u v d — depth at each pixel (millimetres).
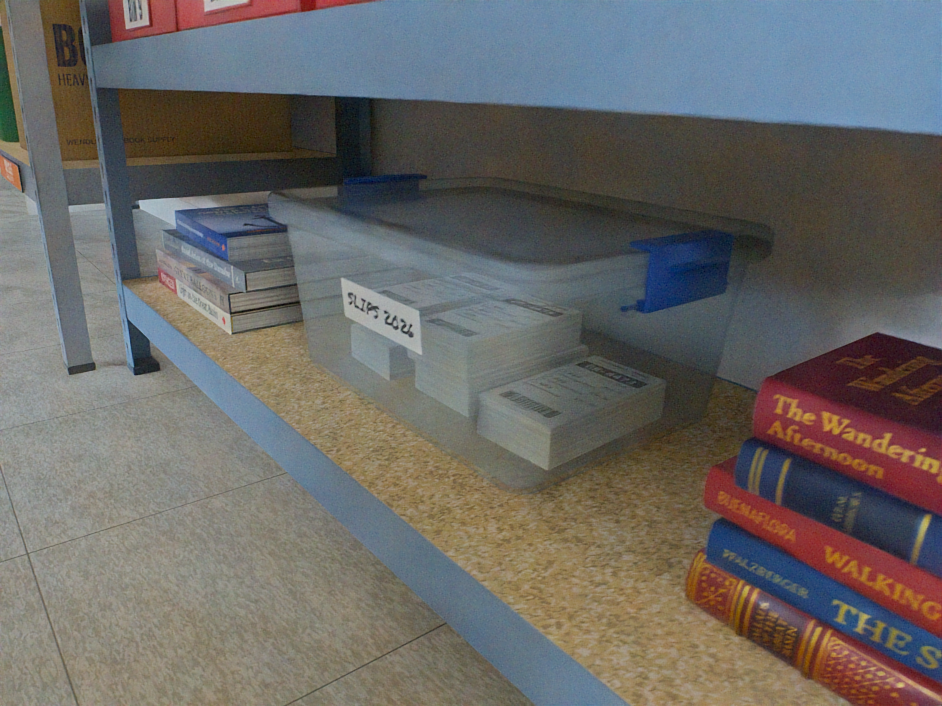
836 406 320
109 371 1061
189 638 555
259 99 1226
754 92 227
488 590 413
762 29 221
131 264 1032
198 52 600
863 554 318
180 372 1067
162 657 534
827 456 326
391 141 1165
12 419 899
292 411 633
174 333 833
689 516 494
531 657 390
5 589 596
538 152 909
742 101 231
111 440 858
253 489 767
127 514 712
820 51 208
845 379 348
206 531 691
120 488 757
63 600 588
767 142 669
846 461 319
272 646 551
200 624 570
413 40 362
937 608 293
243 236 831
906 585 302
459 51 336
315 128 1359
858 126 205
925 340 594
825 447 325
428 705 503
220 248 846
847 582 327
